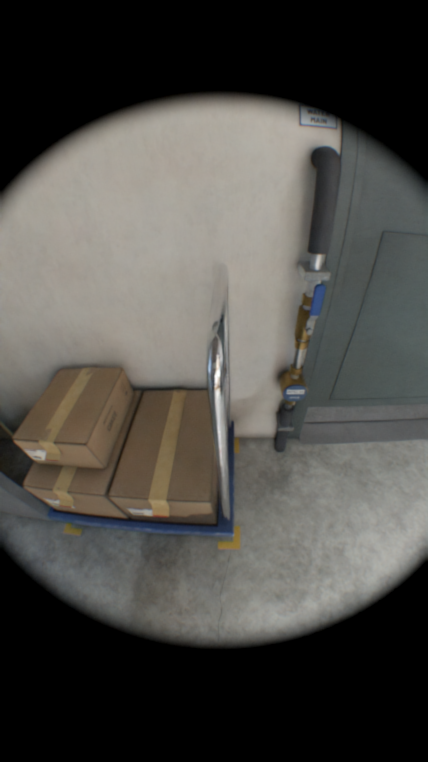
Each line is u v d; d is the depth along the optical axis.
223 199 0.519
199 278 0.649
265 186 0.496
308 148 0.439
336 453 1.068
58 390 0.745
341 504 0.903
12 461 1.114
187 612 0.675
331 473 1.002
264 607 0.676
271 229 0.558
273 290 0.662
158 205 0.531
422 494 0.884
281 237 0.569
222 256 0.607
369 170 0.508
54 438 0.607
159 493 0.627
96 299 0.701
